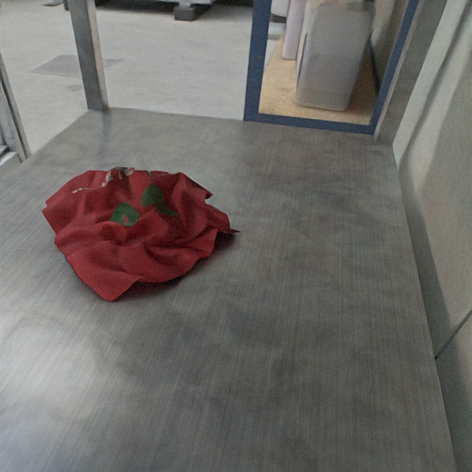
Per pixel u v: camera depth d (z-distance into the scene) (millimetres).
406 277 509
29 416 356
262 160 718
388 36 1273
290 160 722
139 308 453
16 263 497
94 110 845
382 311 465
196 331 433
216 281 489
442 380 471
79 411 361
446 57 681
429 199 629
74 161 686
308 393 384
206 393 380
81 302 456
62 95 1387
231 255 526
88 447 339
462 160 535
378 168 714
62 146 724
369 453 345
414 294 488
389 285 497
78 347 411
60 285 473
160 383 385
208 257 521
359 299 478
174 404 370
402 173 808
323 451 345
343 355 418
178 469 329
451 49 664
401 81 711
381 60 1315
